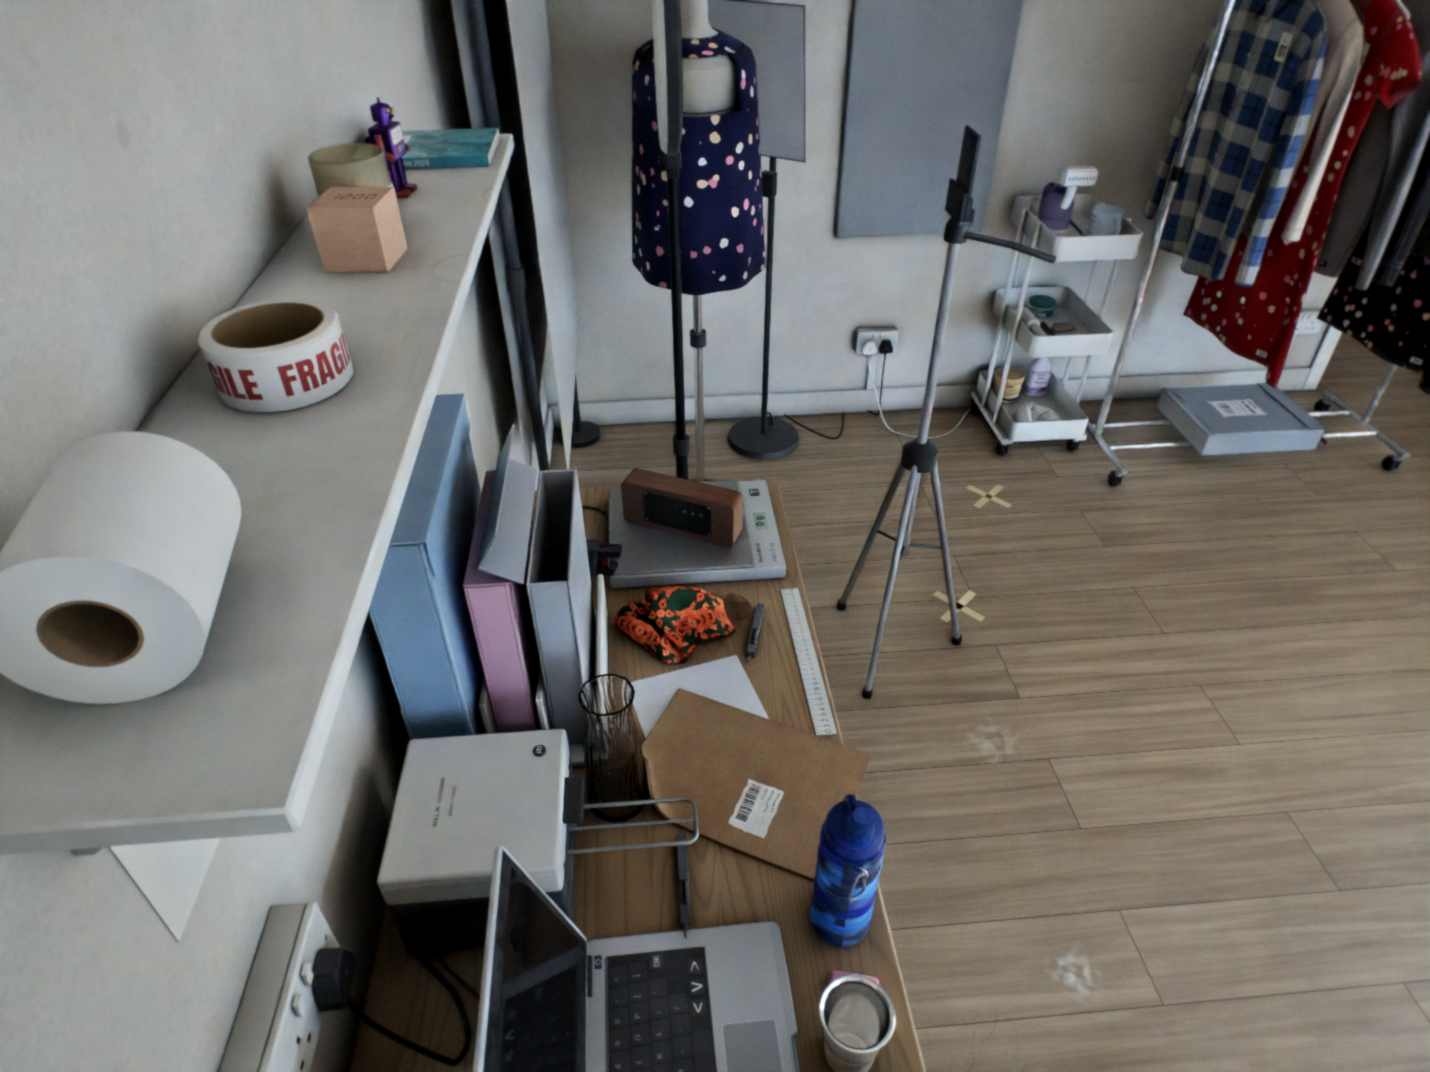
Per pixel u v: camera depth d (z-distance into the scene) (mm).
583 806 1082
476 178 1090
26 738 421
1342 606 2540
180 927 657
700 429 2697
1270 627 2476
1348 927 1803
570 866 1048
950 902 1851
